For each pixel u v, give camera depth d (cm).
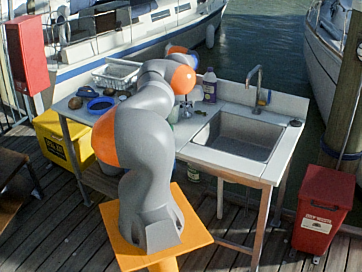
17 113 307.8
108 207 102.6
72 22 604.9
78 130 213.0
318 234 181.5
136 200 83.3
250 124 174.4
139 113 77.2
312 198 165.5
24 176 222.8
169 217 85.5
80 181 198.0
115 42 496.4
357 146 190.4
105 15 585.0
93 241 184.2
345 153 192.9
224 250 197.0
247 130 177.1
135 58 550.2
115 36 492.9
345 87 176.0
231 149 173.9
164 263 105.6
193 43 757.3
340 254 199.8
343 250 203.0
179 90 113.7
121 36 508.0
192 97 161.2
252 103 182.9
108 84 185.6
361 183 349.2
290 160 187.7
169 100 96.7
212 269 182.4
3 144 254.5
